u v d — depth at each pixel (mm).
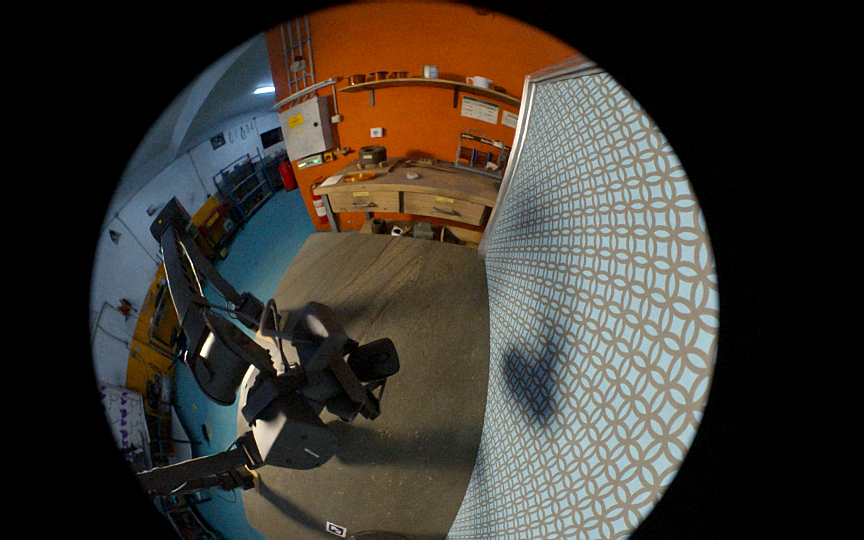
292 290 607
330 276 631
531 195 282
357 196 782
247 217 2274
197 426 613
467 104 446
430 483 327
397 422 417
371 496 302
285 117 413
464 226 1511
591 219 114
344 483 319
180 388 746
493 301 540
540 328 270
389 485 325
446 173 789
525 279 346
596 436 65
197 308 85
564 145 93
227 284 293
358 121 684
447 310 565
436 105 517
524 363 304
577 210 142
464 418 416
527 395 261
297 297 592
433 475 340
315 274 639
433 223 1566
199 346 81
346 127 727
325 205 857
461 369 480
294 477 301
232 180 1520
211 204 1292
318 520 215
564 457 99
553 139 111
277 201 2564
